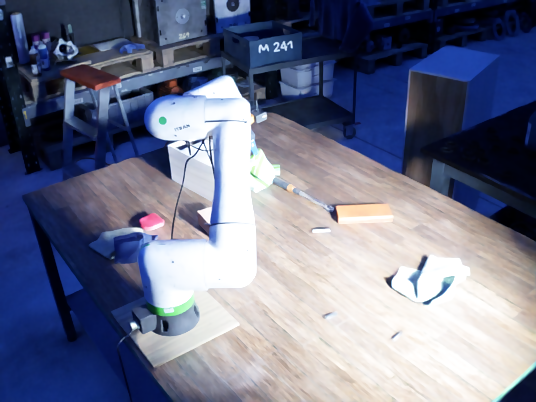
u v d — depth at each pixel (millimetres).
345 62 6000
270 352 1522
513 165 2177
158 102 1575
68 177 3654
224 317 1633
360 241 1941
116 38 4786
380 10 5905
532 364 1427
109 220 2112
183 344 1545
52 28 4424
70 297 2602
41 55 4003
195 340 1557
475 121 2881
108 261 1894
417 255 1861
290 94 5125
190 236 2005
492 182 2082
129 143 4576
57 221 2119
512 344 1495
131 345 1558
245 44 3813
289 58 3943
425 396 1367
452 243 1908
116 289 1768
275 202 2178
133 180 2369
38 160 4390
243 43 3837
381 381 1417
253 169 2277
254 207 2153
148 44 4568
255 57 3820
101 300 1724
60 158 4232
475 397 1352
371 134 4551
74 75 3269
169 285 1494
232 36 3958
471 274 1763
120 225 2080
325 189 2248
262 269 1832
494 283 1719
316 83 5079
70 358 2589
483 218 2030
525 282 1714
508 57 6262
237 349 1535
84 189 2321
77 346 2656
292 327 1601
